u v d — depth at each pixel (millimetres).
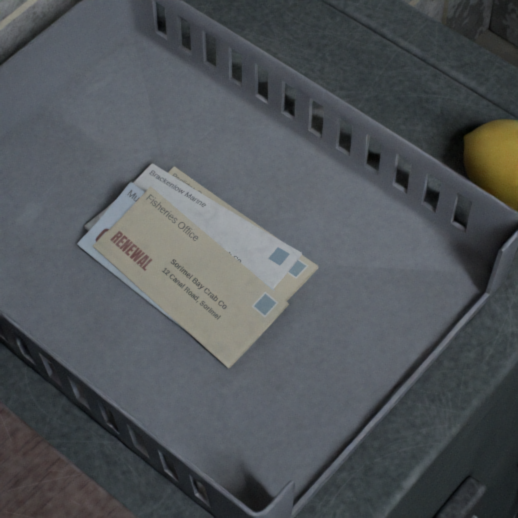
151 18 945
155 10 938
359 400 805
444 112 930
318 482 767
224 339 820
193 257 843
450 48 962
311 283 851
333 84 946
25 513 593
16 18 935
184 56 948
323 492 777
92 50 947
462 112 929
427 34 970
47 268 862
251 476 779
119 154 911
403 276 852
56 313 843
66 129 925
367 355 821
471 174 864
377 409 801
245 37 973
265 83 948
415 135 919
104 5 929
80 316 842
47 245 872
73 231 877
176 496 778
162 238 852
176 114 929
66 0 970
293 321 836
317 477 777
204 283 836
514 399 906
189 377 816
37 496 597
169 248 848
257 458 785
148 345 829
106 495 597
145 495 778
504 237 826
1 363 829
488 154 847
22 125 927
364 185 891
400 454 789
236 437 793
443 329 830
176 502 776
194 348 827
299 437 792
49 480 601
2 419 619
